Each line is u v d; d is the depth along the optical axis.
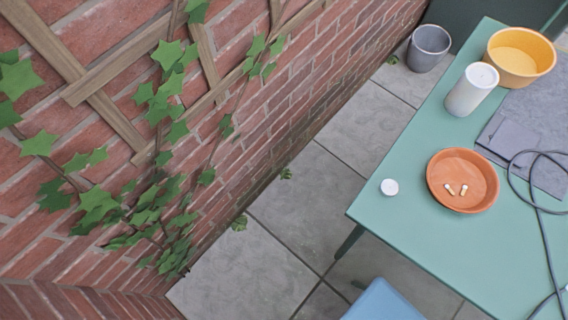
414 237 0.707
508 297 0.658
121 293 1.000
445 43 1.672
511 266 0.681
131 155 0.669
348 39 1.188
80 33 0.442
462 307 1.311
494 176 0.730
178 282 1.366
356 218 0.726
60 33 0.423
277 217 1.465
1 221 0.532
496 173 0.761
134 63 0.538
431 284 1.346
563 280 0.669
